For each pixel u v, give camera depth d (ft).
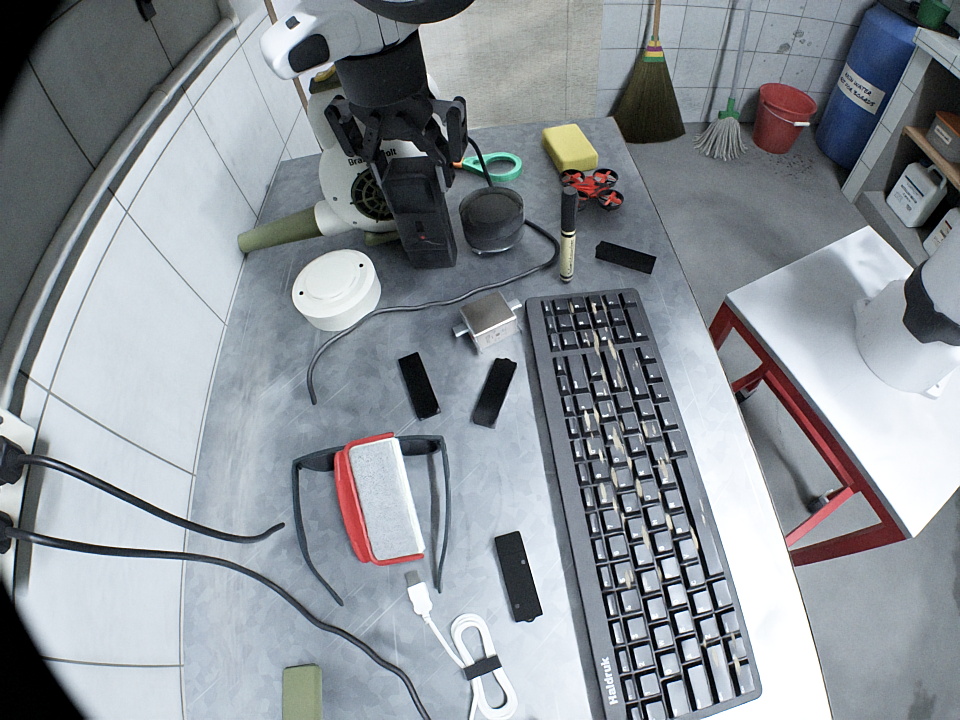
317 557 1.209
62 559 0.690
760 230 5.652
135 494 1.026
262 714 0.945
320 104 1.352
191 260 1.462
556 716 1.002
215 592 1.123
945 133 4.321
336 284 1.582
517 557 1.198
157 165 1.252
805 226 5.727
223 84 1.662
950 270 1.367
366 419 1.454
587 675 1.060
